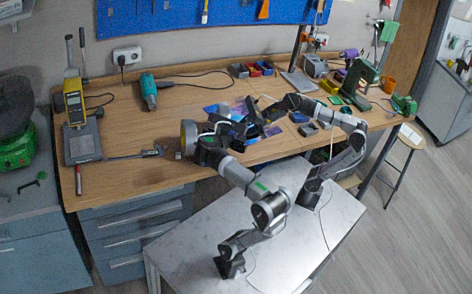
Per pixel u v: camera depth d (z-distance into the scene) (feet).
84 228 4.122
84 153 3.929
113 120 4.613
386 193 8.453
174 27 5.046
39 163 4.015
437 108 10.135
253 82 5.796
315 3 5.751
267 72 5.996
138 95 5.105
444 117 9.878
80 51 4.631
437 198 8.562
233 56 6.041
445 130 9.954
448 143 10.949
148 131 4.540
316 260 3.786
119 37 4.797
